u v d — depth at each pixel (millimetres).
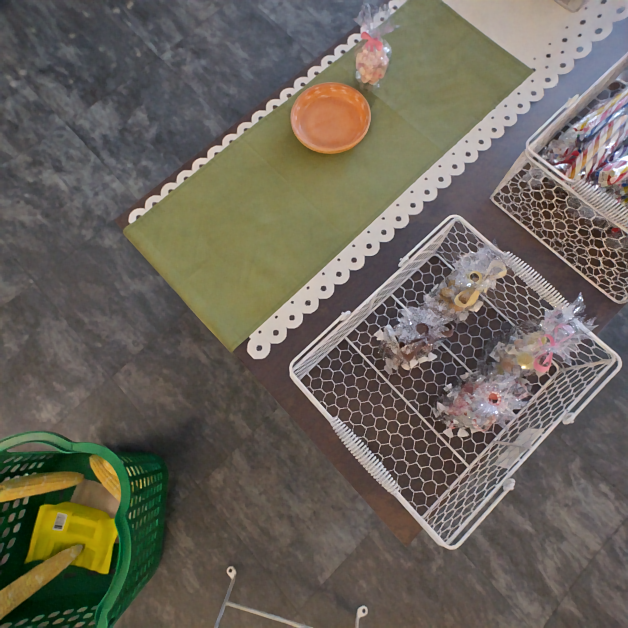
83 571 1034
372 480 640
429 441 652
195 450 1100
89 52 1441
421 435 655
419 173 772
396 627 986
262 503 1062
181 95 1392
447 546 484
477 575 1008
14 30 1454
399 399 670
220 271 734
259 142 799
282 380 683
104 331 1190
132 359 1167
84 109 1387
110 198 1300
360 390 671
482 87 817
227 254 742
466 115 802
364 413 665
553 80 816
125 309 1205
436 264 723
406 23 862
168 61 1429
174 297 1210
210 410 1125
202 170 787
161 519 1035
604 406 1099
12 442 819
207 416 1121
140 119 1372
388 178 772
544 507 1041
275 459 1088
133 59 1434
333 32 1442
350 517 1048
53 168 1333
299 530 1044
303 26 1452
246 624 996
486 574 1008
